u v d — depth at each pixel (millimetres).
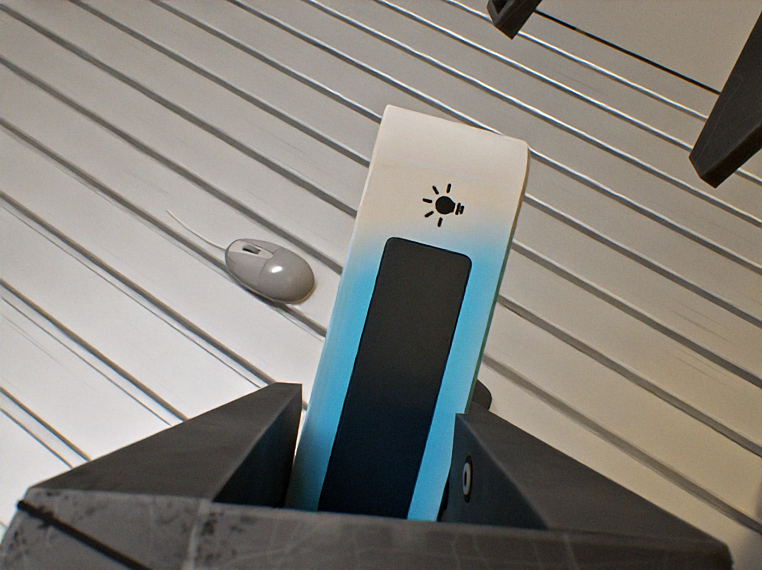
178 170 548
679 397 461
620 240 542
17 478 384
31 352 431
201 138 562
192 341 447
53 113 562
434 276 135
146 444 87
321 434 135
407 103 616
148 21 649
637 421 446
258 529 59
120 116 568
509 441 111
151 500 65
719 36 640
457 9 717
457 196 135
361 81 628
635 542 61
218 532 59
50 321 455
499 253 136
